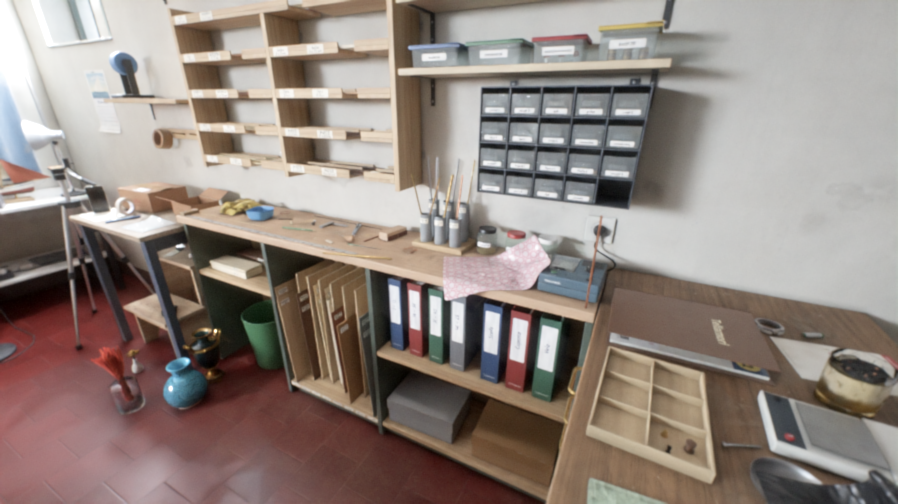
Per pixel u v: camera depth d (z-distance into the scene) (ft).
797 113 2.946
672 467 1.792
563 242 4.167
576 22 3.418
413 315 4.395
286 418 5.475
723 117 3.163
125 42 6.603
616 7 3.246
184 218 5.574
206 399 5.813
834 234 3.087
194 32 5.380
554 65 3.123
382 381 4.944
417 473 4.678
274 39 4.549
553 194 3.551
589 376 2.399
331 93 4.301
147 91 6.790
